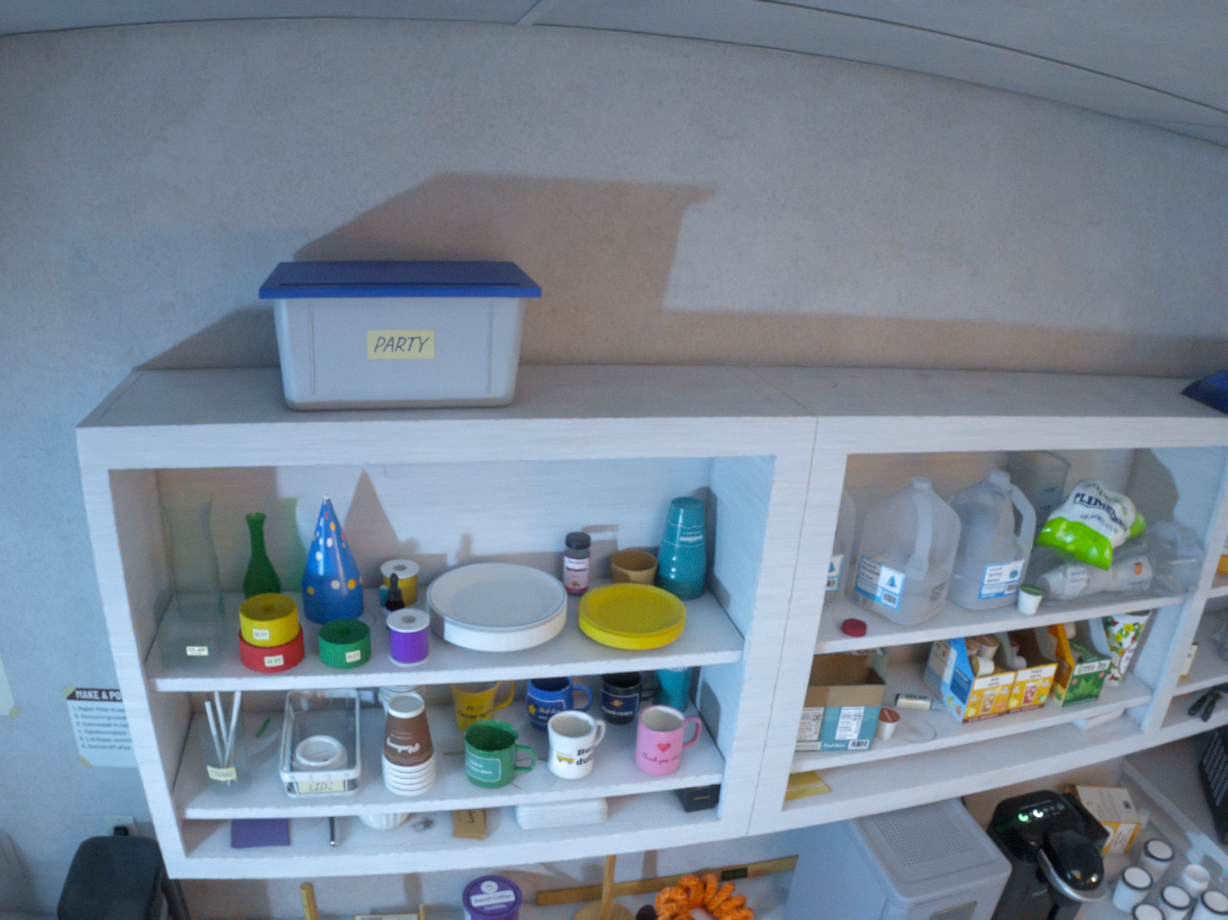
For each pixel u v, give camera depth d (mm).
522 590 1514
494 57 1315
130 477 1259
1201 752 2259
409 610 1376
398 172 1345
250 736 1528
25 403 1325
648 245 1472
